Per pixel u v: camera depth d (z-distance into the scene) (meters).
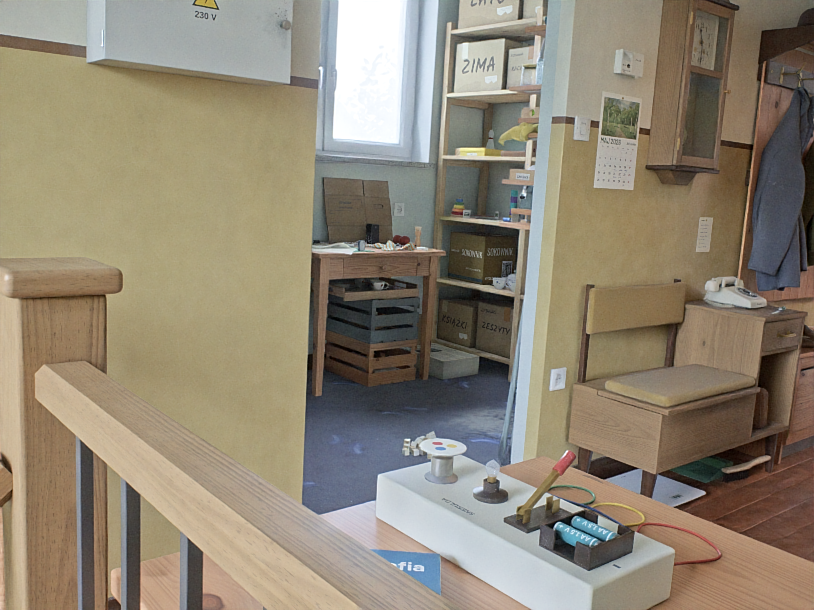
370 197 4.712
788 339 3.163
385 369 4.447
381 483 0.883
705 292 3.462
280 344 2.121
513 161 4.708
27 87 1.631
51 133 1.675
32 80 1.635
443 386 4.447
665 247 3.209
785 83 3.525
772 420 3.341
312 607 0.355
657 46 2.966
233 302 2.012
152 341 1.891
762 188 3.477
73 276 0.703
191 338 1.954
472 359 4.725
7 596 0.784
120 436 0.549
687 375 2.981
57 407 0.655
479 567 0.767
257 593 0.396
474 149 4.778
